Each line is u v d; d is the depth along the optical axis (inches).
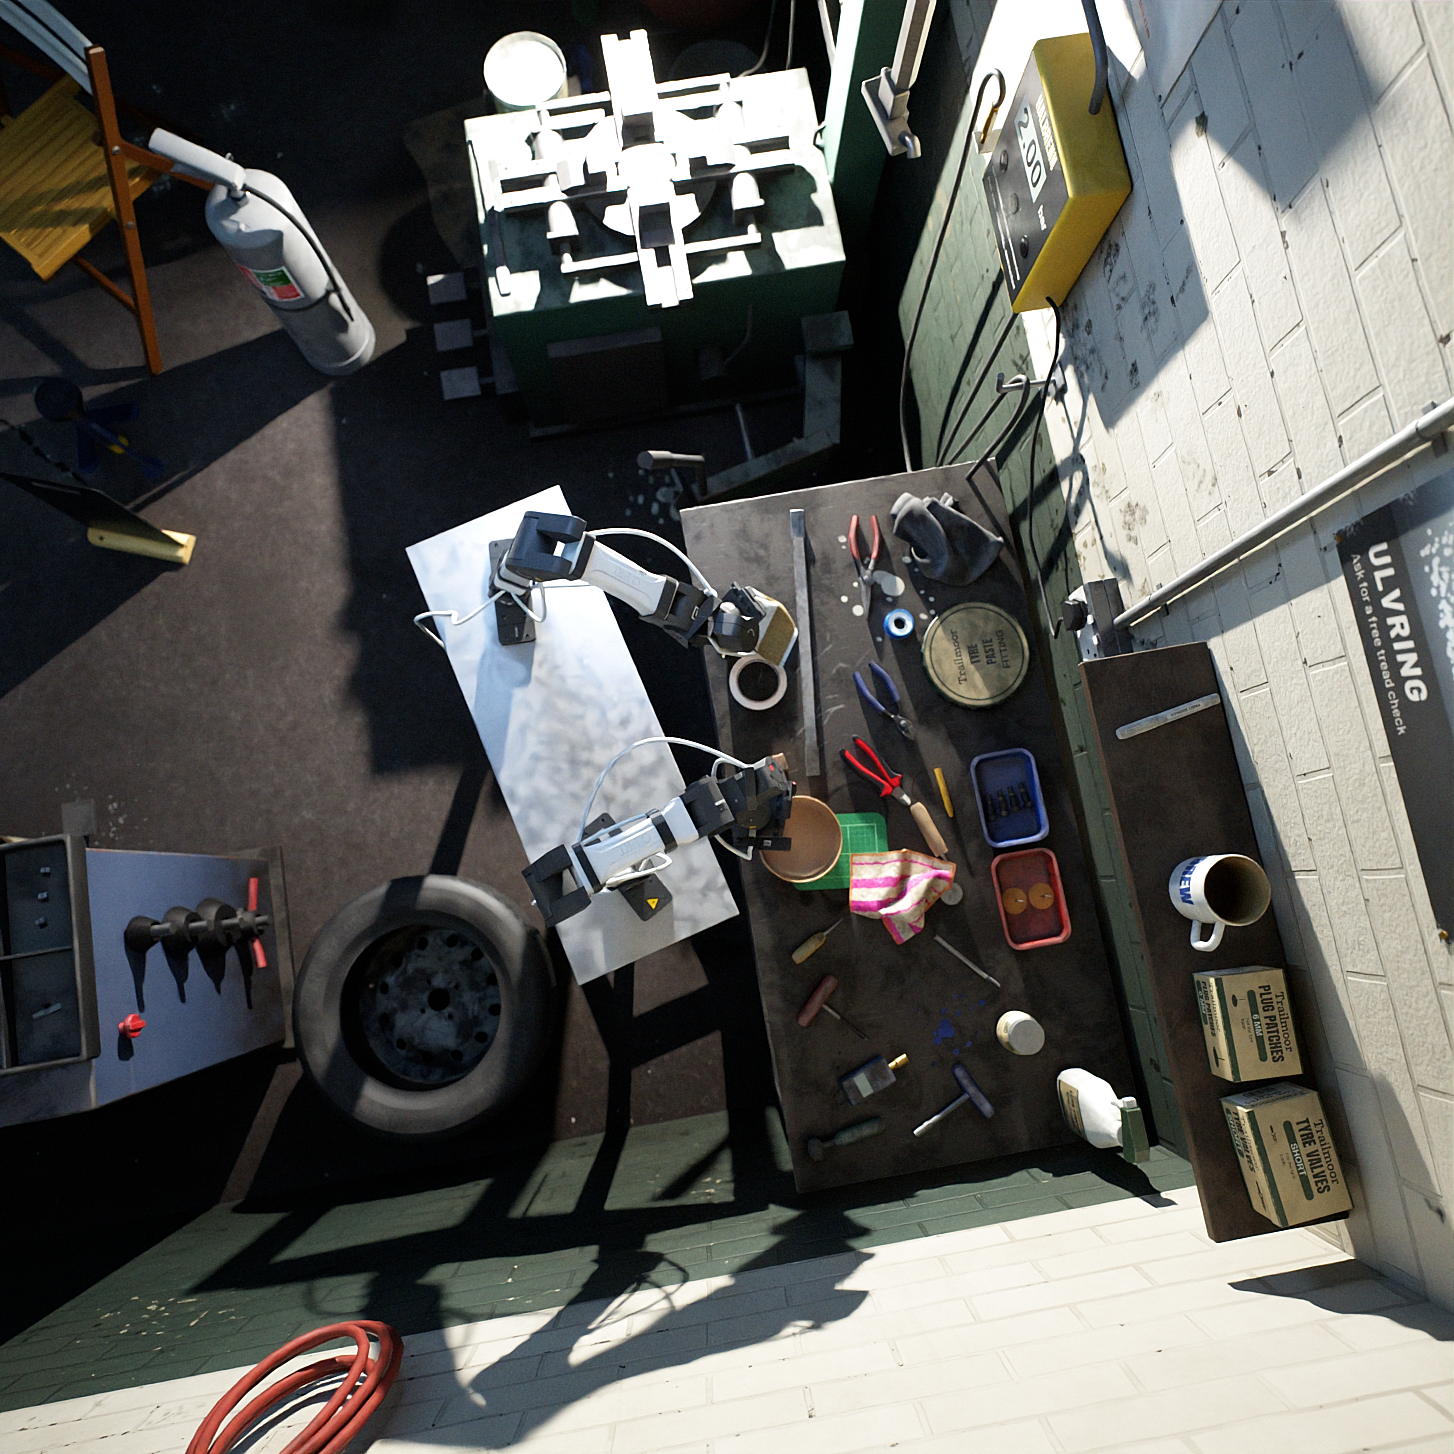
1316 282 40.38
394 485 114.27
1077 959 72.17
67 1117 103.99
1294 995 50.46
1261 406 45.22
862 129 86.75
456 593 75.84
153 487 114.09
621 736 74.30
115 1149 103.55
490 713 74.50
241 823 108.54
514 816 73.39
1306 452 42.70
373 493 114.12
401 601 112.27
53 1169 103.23
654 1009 105.89
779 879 72.90
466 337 110.22
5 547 112.96
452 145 120.32
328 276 100.62
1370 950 43.98
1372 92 35.92
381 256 118.43
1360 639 41.30
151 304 117.38
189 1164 103.37
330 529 113.46
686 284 88.06
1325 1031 48.33
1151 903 50.93
